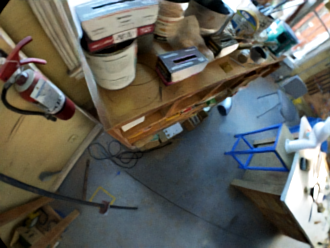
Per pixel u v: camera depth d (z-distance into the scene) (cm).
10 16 17.7
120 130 45.3
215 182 145.6
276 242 148.1
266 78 229.9
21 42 17.4
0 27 16.0
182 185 135.1
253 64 46.0
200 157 148.1
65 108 47.9
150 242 109.8
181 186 134.5
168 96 31.4
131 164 126.9
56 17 34.8
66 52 55.7
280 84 241.5
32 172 55.0
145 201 121.1
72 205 99.0
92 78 27.4
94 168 115.7
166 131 132.7
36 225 60.5
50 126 55.9
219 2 30.9
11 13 17.2
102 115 26.3
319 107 201.7
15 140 35.0
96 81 27.1
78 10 10.7
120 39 16.9
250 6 33.2
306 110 237.9
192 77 34.8
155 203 123.1
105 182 115.4
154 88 31.0
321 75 155.9
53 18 33.9
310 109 226.7
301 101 234.2
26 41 18.1
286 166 87.2
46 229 63.1
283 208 85.0
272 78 236.2
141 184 124.6
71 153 97.7
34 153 51.4
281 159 87.3
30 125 41.2
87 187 108.9
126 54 19.4
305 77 188.9
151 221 116.9
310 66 164.9
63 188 100.6
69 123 72.5
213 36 34.0
